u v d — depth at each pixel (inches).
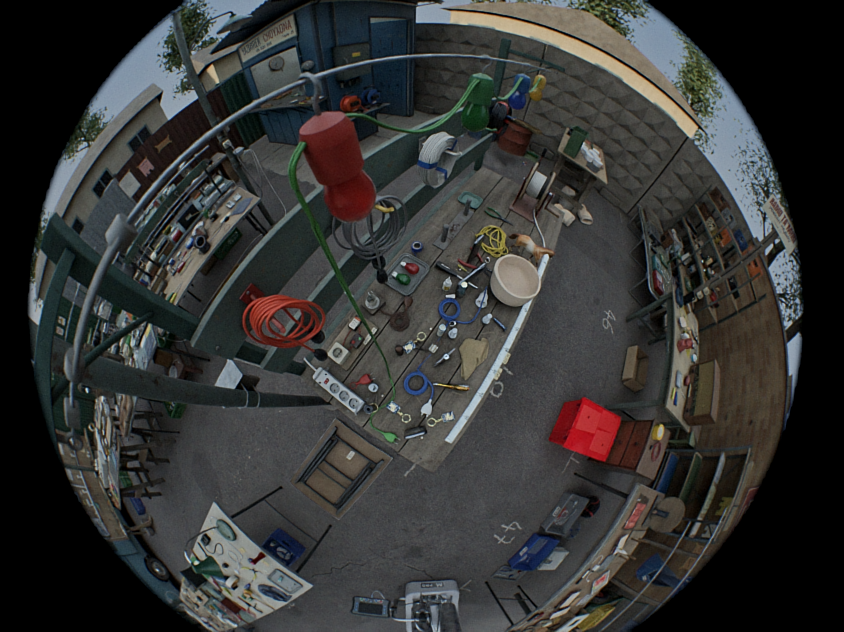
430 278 37.20
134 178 37.73
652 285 56.39
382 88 99.78
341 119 3.77
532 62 53.73
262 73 60.97
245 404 21.42
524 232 41.67
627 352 61.73
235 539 17.19
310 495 45.95
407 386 30.59
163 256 42.42
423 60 81.51
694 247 44.50
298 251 17.57
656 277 55.05
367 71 61.62
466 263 37.85
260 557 15.95
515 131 88.63
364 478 48.90
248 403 22.03
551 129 86.94
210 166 72.50
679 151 33.22
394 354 32.82
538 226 42.62
